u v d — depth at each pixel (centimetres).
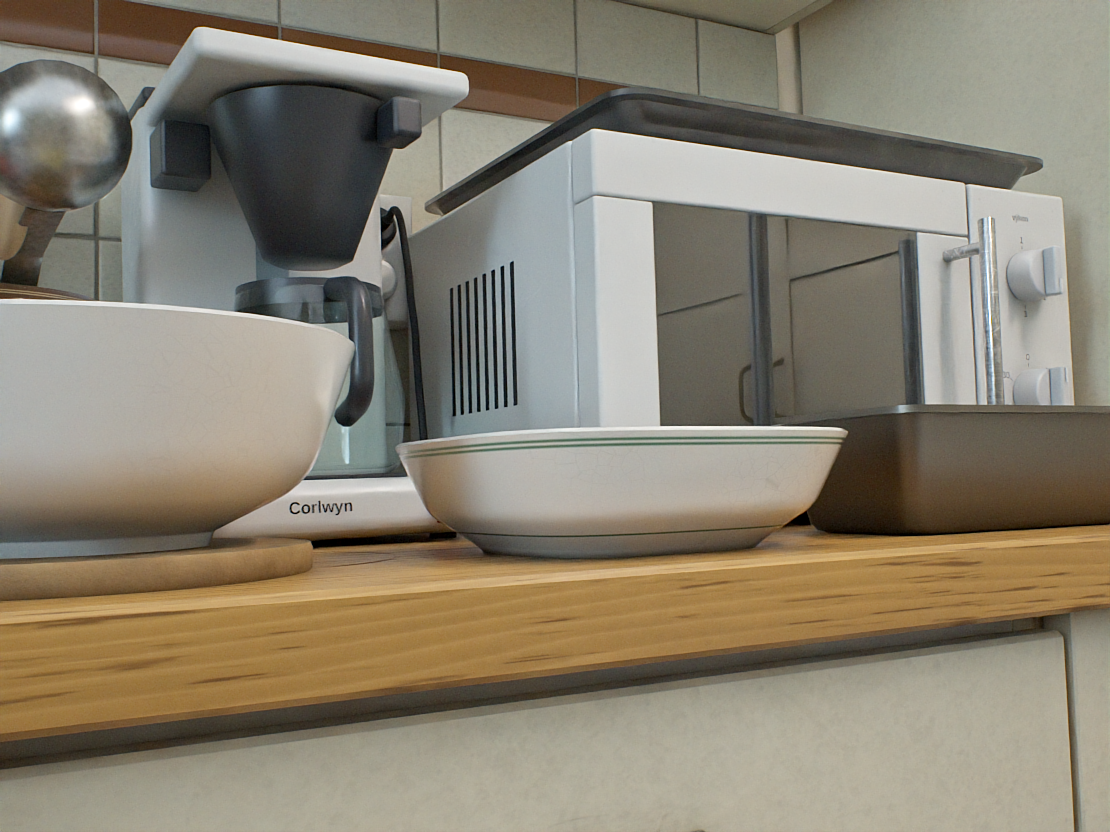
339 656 37.4
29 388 36.4
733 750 47.8
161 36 93.8
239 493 42.7
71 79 62.1
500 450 47.0
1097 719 59.1
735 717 48.0
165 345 37.9
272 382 41.5
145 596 37.0
